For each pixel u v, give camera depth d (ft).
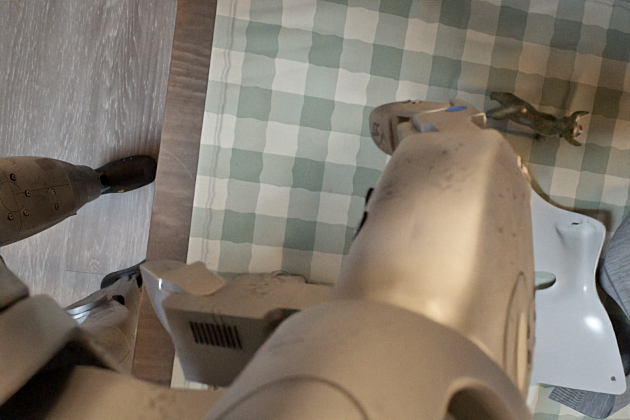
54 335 0.286
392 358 0.279
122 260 4.063
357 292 0.372
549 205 1.329
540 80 1.315
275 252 1.251
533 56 1.305
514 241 0.407
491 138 0.477
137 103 3.963
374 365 0.273
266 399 0.260
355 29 1.227
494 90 1.298
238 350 0.473
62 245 3.980
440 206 0.399
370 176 1.269
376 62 1.243
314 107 1.231
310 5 1.206
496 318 0.360
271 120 1.219
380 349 0.284
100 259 4.035
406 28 1.247
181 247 1.218
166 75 3.976
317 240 1.264
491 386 0.291
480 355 0.304
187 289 0.519
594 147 1.357
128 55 3.918
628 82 1.354
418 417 0.249
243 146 1.214
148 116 3.985
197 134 1.198
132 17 3.896
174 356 1.241
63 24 3.826
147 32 3.923
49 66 3.839
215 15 1.178
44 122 3.872
